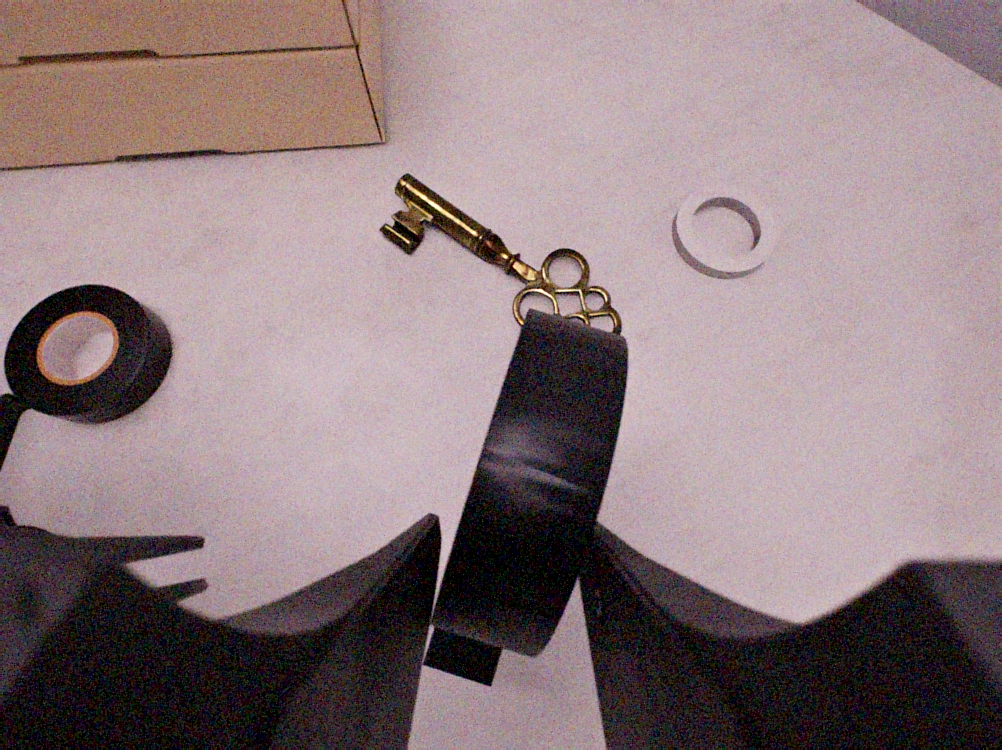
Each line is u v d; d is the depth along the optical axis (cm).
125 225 31.1
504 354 29.4
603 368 11.7
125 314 27.4
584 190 32.6
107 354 28.8
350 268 30.7
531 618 11.0
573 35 36.2
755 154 33.8
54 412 25.9
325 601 7.6
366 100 29.6
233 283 30.2
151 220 31.2
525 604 10.9
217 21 24.5
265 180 32.2
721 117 34.5
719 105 34.8
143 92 27.6
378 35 34.1
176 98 28.2
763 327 30.3
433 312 30.0
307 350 29.2
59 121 28.8
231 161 32.5
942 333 30.5
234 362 28.9
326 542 26.3
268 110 29.6
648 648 7.7
